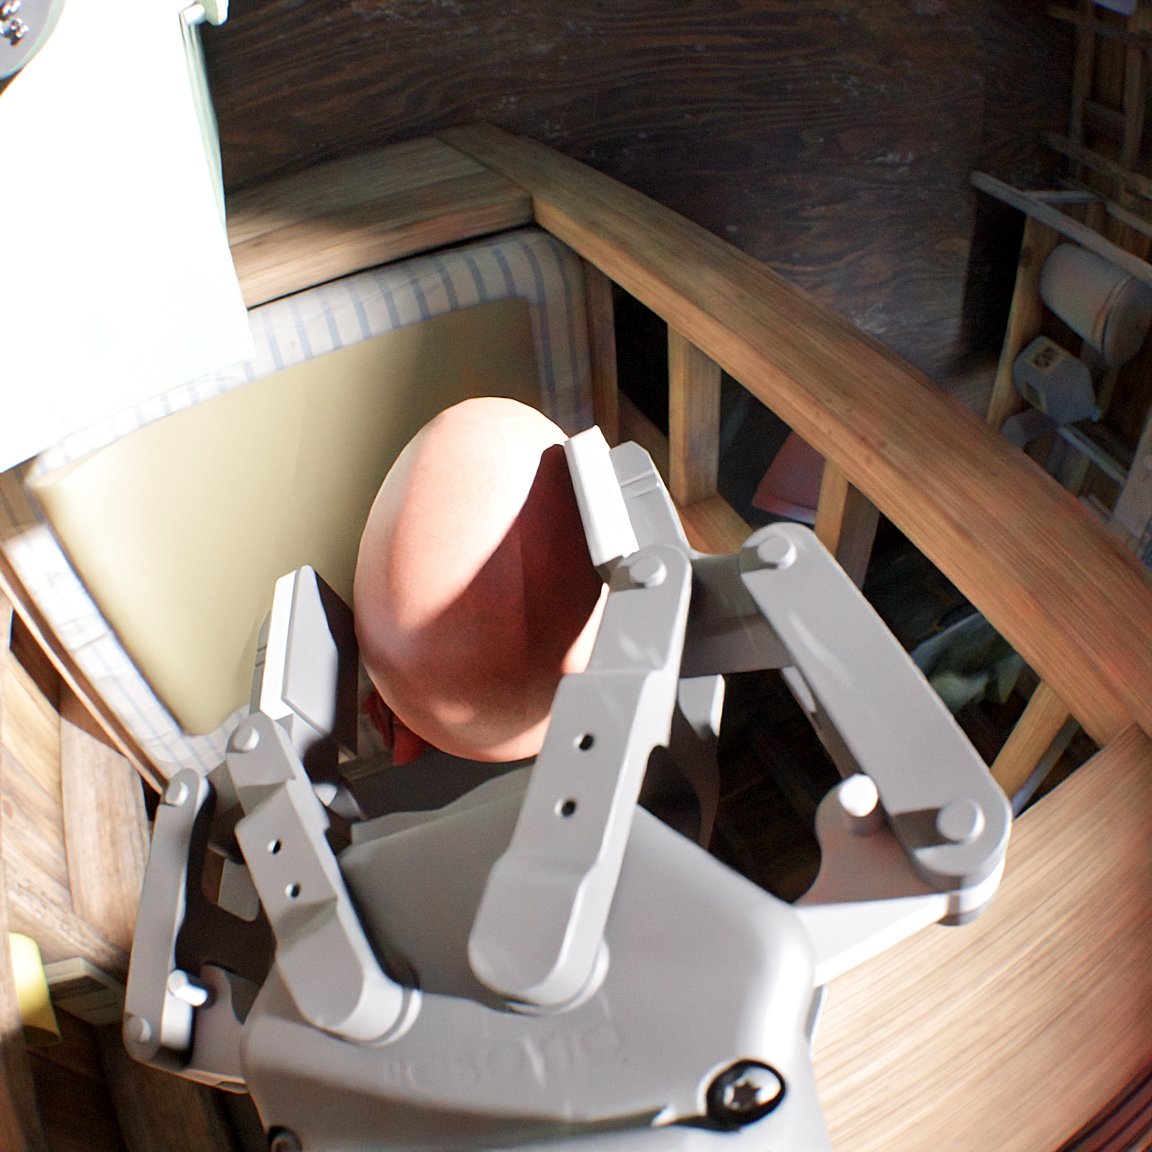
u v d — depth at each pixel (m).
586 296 0.949
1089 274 1.501
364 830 0.113
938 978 0.252
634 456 0.147
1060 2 1.284
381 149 1.082
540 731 0.162
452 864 0.102
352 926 0.094
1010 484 0.442
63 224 0.299
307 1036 0.091
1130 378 1.846
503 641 0.148
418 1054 0.085
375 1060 0.086
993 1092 0.213
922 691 0.090
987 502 0.432
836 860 0.089
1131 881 0.262
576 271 0.859
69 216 0.298
